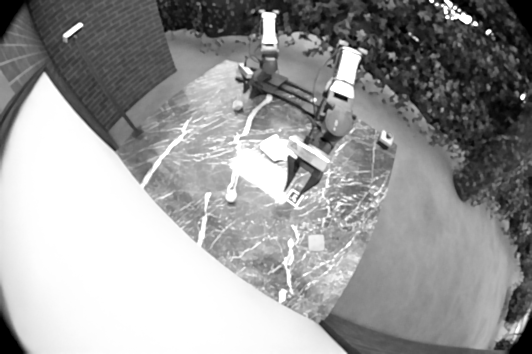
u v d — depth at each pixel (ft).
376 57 4.978
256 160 2.364
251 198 2.144
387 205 4.935
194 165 2.302
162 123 2.619
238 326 0.629
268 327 0.801
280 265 1.825
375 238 4.489
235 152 2.406
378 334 2.725
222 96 2.893
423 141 6.328
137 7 3.332
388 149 2.573
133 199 1.285
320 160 1.018
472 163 4.083
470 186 4.319
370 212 2.107
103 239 0.454
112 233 0.552
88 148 1.054
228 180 2.230
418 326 2.985
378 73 5.301
